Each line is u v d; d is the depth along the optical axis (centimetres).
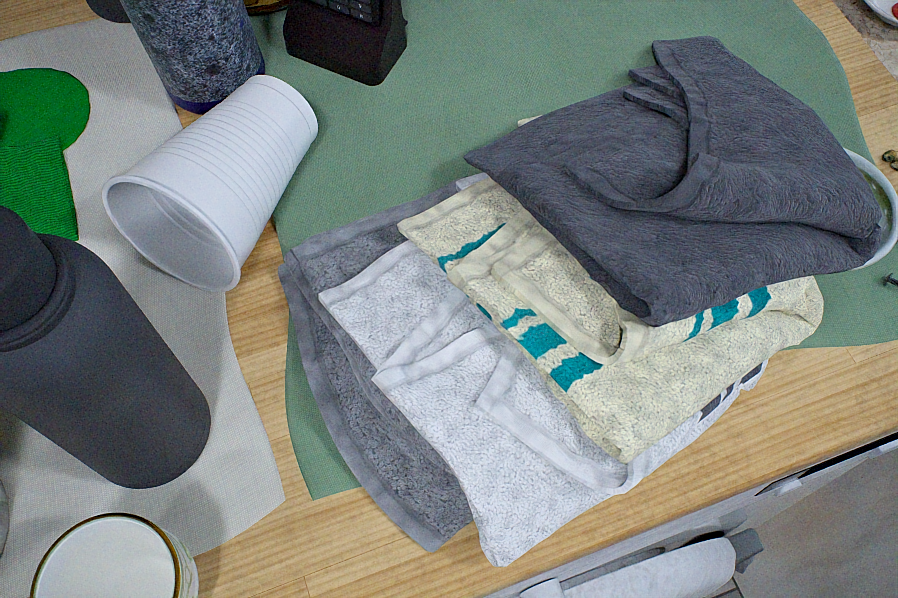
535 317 43.9
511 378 43.3
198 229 54.7
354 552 45.7
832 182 47.1
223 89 56.8
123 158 58.0
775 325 46.7
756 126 50.3
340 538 46.1
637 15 63.3
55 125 59.1
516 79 60.6
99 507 47.0
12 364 31.8
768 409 49.1
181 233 54.3
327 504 46.9
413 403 41.5
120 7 61.9
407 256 49.1
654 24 62.9
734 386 46.1
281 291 53.1
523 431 41.9
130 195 51.4
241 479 47.6
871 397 49.3
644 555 97.0
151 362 38.5
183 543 42.5
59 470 48.0
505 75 60.8
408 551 45.7
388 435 47.3
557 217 45.7
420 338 45.0
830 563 140.7
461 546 45.8
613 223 45.9
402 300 47.3
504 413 42.1
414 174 57.0
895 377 49.9
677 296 41.8
